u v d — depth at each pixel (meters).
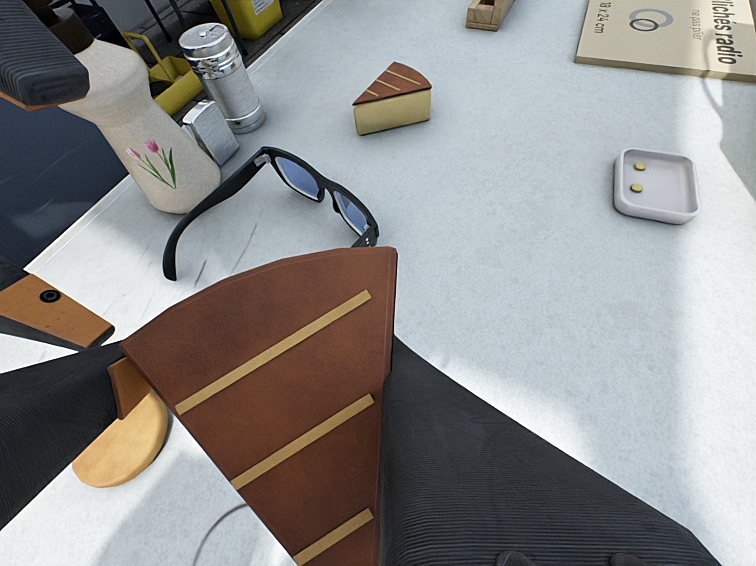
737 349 0.221
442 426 0.053
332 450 0.069
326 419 0.070
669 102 0.348
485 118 0.361
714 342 0.224
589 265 0.261
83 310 0.097
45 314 0.092
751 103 0.336
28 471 0.055
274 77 0.440
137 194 0.349
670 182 0.290
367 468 0.068
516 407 0.215
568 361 0.226
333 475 0.068
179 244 0.309
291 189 0.332
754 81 0.350
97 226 0.330
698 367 0.217
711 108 0.338
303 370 0.071
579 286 0.253
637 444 0.199
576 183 0.304
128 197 0.348
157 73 1.805
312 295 0.073
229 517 0.199
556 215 0.288
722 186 0.288
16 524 0.207
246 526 0.196
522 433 0.052
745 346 0.221
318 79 0.428
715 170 0.297
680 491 0.186
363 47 0.458
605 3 0.446
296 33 0.496
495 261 0.271
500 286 0.259
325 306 0.072
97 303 0.284
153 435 0.215
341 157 0.350
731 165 0.299
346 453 0.069
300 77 0.434
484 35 0.446
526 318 0.244
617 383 0.217
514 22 0.456
